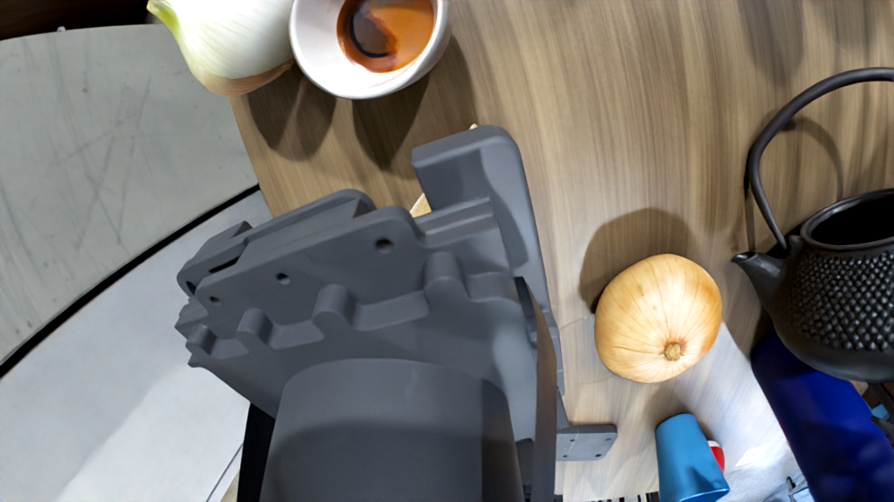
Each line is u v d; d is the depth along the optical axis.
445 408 0.051
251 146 0.207
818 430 0.104
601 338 0.178
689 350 0.150
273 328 0.057
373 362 0.056
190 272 0.063
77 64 0.168
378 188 0.205
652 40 0.132
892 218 0.085
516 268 0.077
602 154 0.169
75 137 0.183
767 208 0.139
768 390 0.171
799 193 0.141
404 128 0.184
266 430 0.073
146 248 0.277
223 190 0.406
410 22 0.130
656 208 0.175
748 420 0.253
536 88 0.160
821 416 0.107
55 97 0.150
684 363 0.155
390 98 0.177
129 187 0.256
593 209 0.185
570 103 0.160
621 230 0.187
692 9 0.116
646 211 0.178
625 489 0.361
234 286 0.051
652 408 0.260
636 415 0.268
